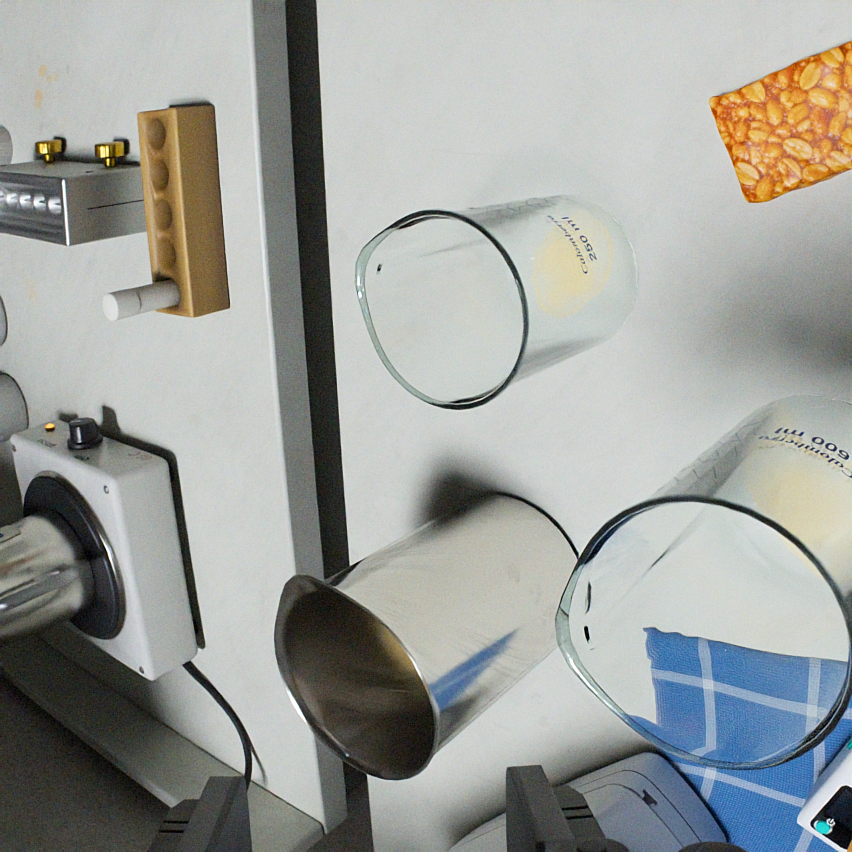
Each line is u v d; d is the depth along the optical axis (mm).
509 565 403
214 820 149
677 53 331
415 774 365
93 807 724
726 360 359
